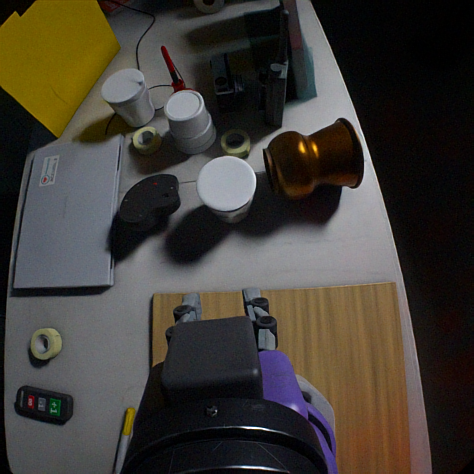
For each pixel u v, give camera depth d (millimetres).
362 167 393
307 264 456
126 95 474
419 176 1261
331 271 449
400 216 1211
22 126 1573
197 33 641
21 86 447
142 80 482
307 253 461
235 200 399
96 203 497
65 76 533
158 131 557
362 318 412
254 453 63
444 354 1019
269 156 415
